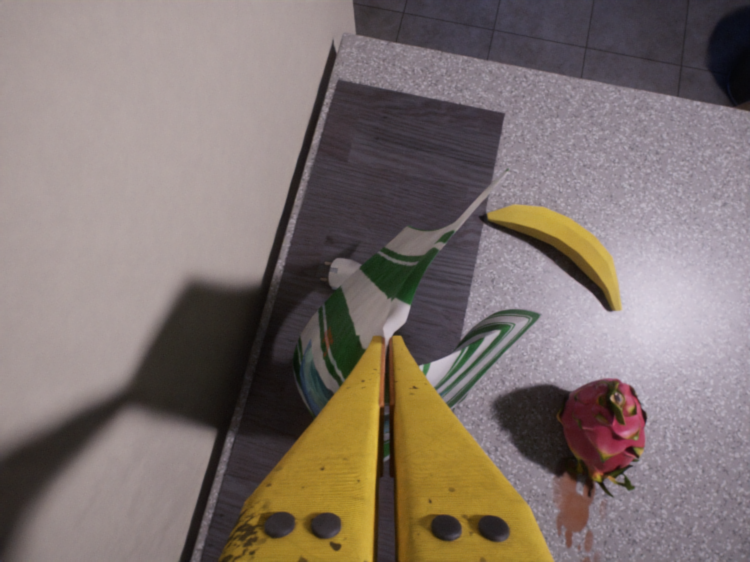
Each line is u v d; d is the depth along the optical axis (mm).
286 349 477
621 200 507
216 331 414
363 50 554
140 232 264
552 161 518
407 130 528
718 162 514
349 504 67
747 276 486
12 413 201
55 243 203
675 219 501
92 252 228
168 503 395
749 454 449
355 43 556
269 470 452
